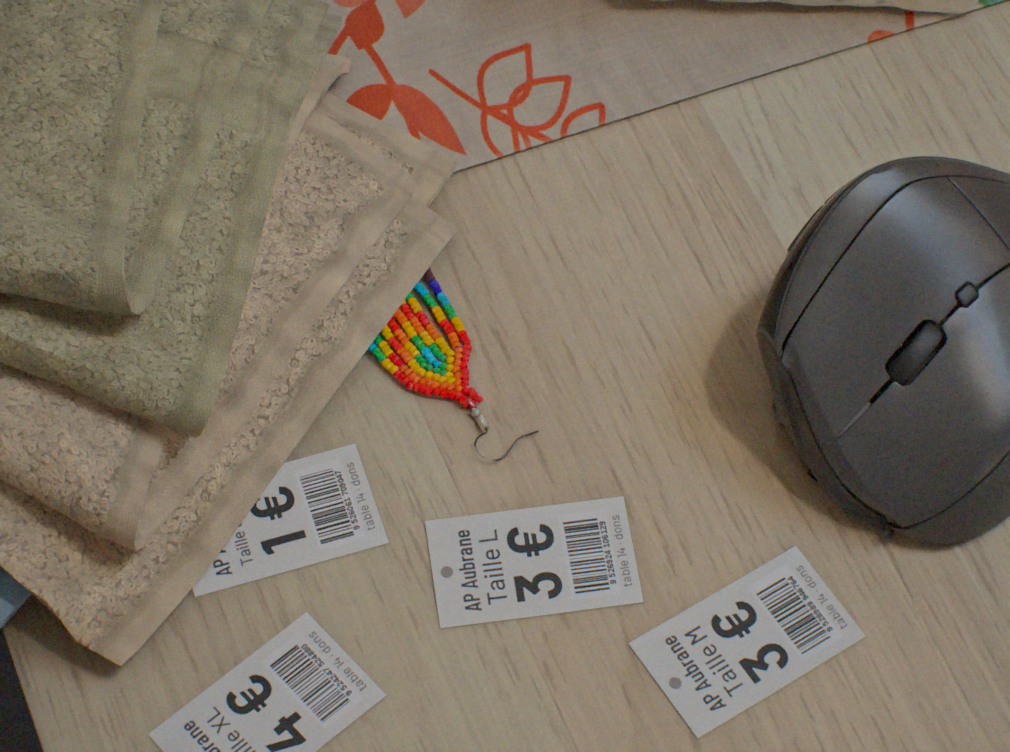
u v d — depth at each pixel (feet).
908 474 1.816
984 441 1.809
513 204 2.038
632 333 1.964
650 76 2.111
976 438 1.809
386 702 1.780
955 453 1.811
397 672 1.794
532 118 2.085
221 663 1.798
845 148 2.072
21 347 1.737
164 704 1.778
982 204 1.864
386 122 2.083
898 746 1.756
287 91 1.931
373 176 1.984
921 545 1.852
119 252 1.736
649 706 1.777
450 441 1.907
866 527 1.861
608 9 2.156
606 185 2.049
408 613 1.822
